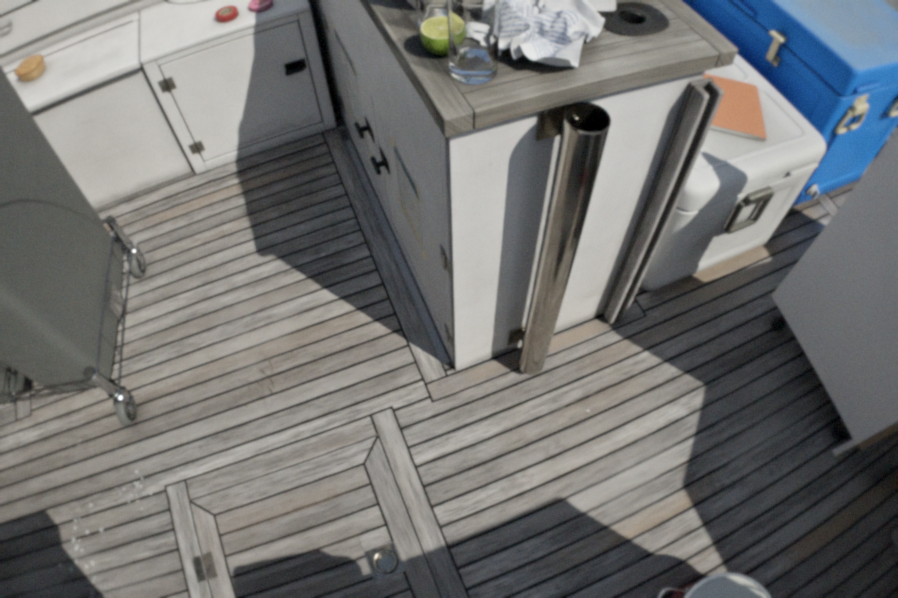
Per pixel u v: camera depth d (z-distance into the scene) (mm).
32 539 1181
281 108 1724
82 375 1214
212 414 1359
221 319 1502
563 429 1313
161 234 1668
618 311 1438
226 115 1660
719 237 1387
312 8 1687
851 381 1128
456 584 1139
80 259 1214
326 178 1753
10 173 947
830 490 1184
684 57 755
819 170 1505
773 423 1286
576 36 738
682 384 1356
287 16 1472
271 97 1675
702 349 1403
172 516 1224
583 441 1295
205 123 1650
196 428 1340
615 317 1463
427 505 1233
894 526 1117
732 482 1219
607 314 1428
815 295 1196
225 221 1682
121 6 1509
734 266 1533
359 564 1167
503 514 1216
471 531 1199
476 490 1247
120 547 1181
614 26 790
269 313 1506
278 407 1366
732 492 1206
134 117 1545
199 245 1638
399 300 1513
